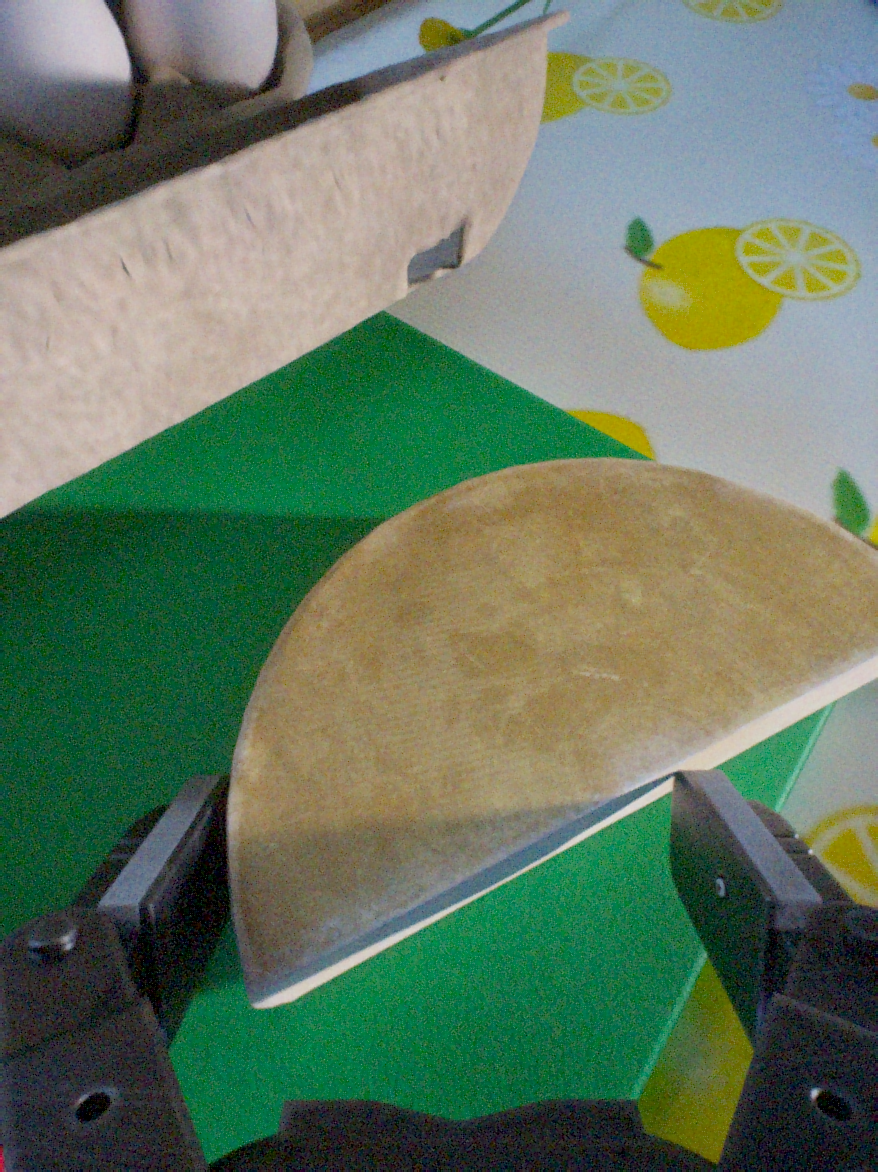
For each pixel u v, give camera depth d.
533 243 0.235
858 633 0.132
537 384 0.205
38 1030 0.071
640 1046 0.125
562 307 0.221
